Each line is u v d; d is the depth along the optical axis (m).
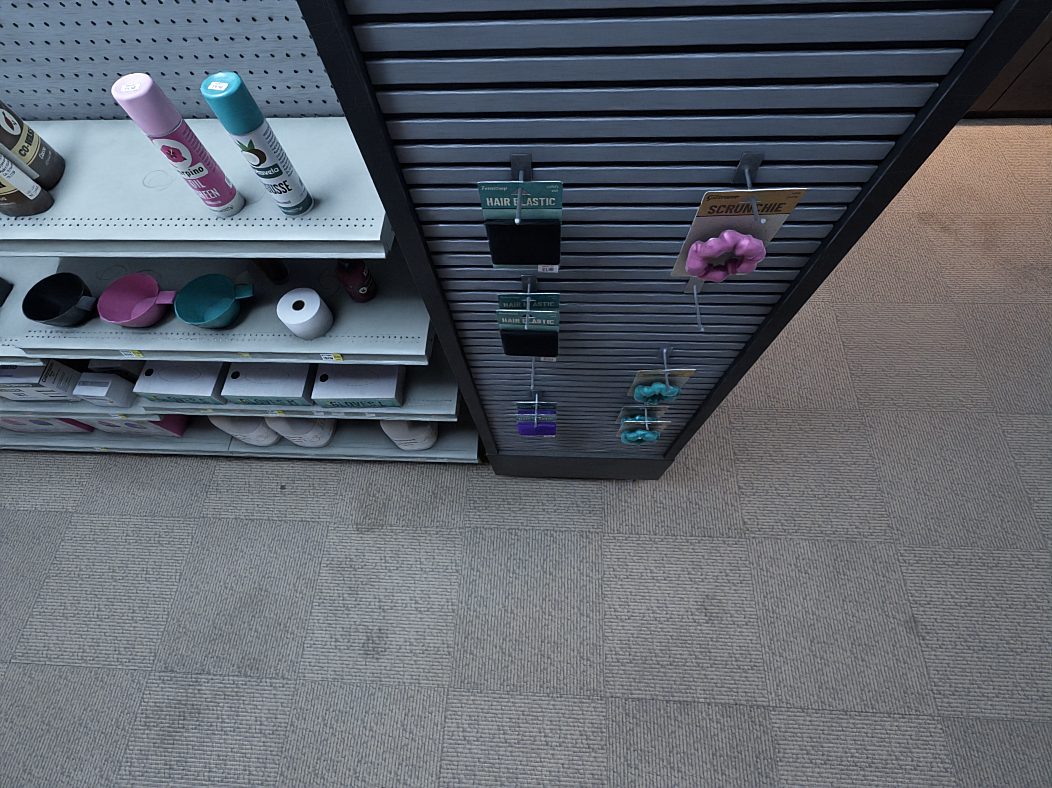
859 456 1.759
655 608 1.581
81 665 1.587
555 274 0.677
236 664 1.567
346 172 0.783
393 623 1.597
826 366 1.913
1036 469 1.712
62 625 1.640
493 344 0.869
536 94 0.438
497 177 0.526
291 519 1.755
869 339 1.953
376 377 1.275
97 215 0.768
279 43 0.737
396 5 0.377
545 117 0.463
